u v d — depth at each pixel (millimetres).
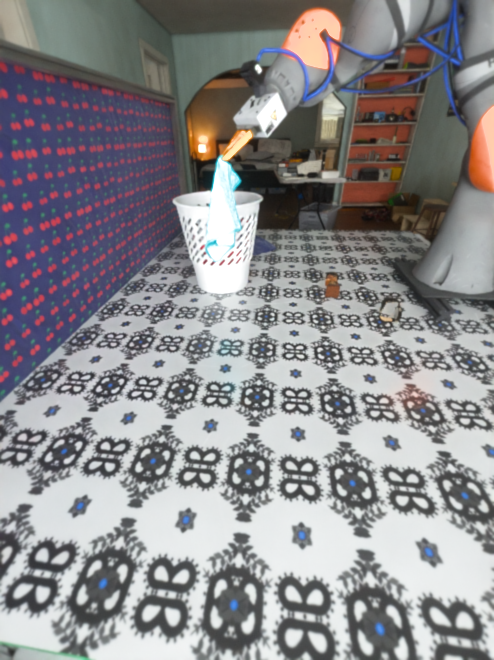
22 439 549
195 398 627
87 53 2441
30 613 347
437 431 547
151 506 445
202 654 317
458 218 873
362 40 683
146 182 1239
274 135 7931
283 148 7815
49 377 690
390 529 414
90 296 910
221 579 371
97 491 466
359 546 397
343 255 1337
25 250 669
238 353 753
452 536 405
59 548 402
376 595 355
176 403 616
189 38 4387
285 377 675
